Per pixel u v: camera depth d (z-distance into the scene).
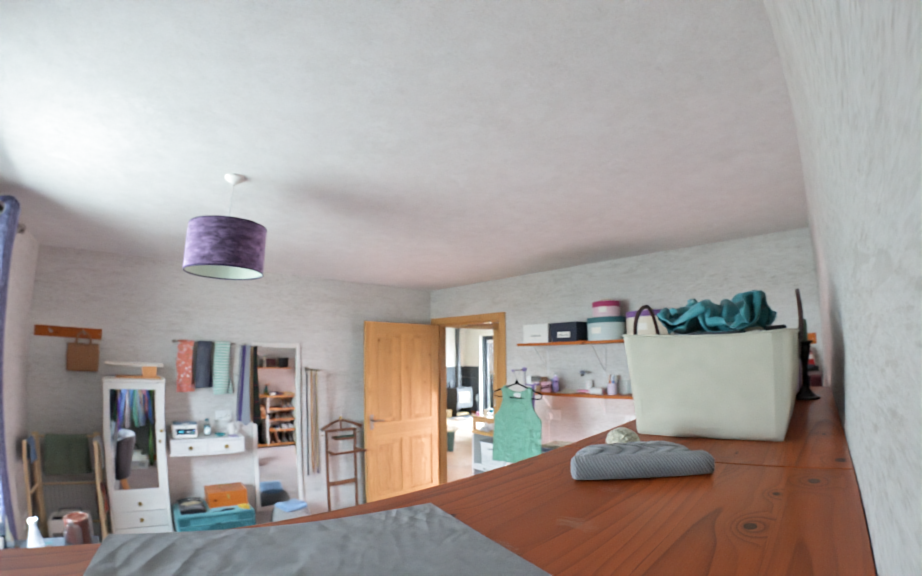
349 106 1.091
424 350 4.398
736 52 0.779
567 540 0.349
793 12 0.318
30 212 1.591
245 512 2.637
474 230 2.361
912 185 0.128
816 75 0.327
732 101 0.980
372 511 0.432
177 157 1.285
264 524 0.369
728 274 2.447
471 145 1.351
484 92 1.043
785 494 0.371
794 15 0.320
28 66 0.658
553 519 0.404
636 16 0.723
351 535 0.361
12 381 1.718
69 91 0.799
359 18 0.751
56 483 1.955
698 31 0.736
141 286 2.706
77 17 0.574
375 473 3.765
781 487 0.394
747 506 0.363
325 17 0.738
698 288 2.597
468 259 3.116
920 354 0.143
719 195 1.699
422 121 1.192
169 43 0.731
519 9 0.734
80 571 0.209
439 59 0.903
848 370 0.526
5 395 1.585
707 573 0.253
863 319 0.340
